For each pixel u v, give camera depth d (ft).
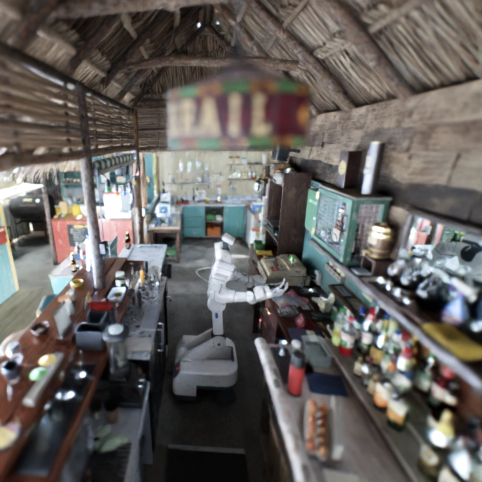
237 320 12.555
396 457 4.183
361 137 7.065
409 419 4.503
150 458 6.972
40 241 23.297
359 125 7.180
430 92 5.114
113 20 5.653
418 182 5.255
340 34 6.109
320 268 9.050
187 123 2.433
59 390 4.778
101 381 6.349
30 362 5.270
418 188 5.367
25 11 4.272
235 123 2.233
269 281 9.461
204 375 8.213
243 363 10.124
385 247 5.707
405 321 4.462
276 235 11.270
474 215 4.305
